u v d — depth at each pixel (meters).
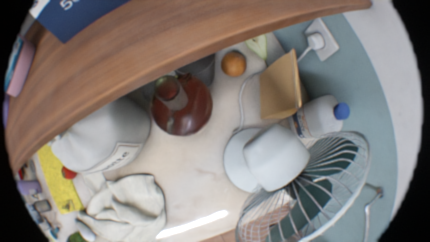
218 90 0.558
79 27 0.150
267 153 0.247
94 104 0.153
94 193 0.498
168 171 0.525
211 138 0.539
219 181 0.522
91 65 0.151
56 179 0.506
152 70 0.153
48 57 0.154
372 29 0.215
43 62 0.153
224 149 0.535
